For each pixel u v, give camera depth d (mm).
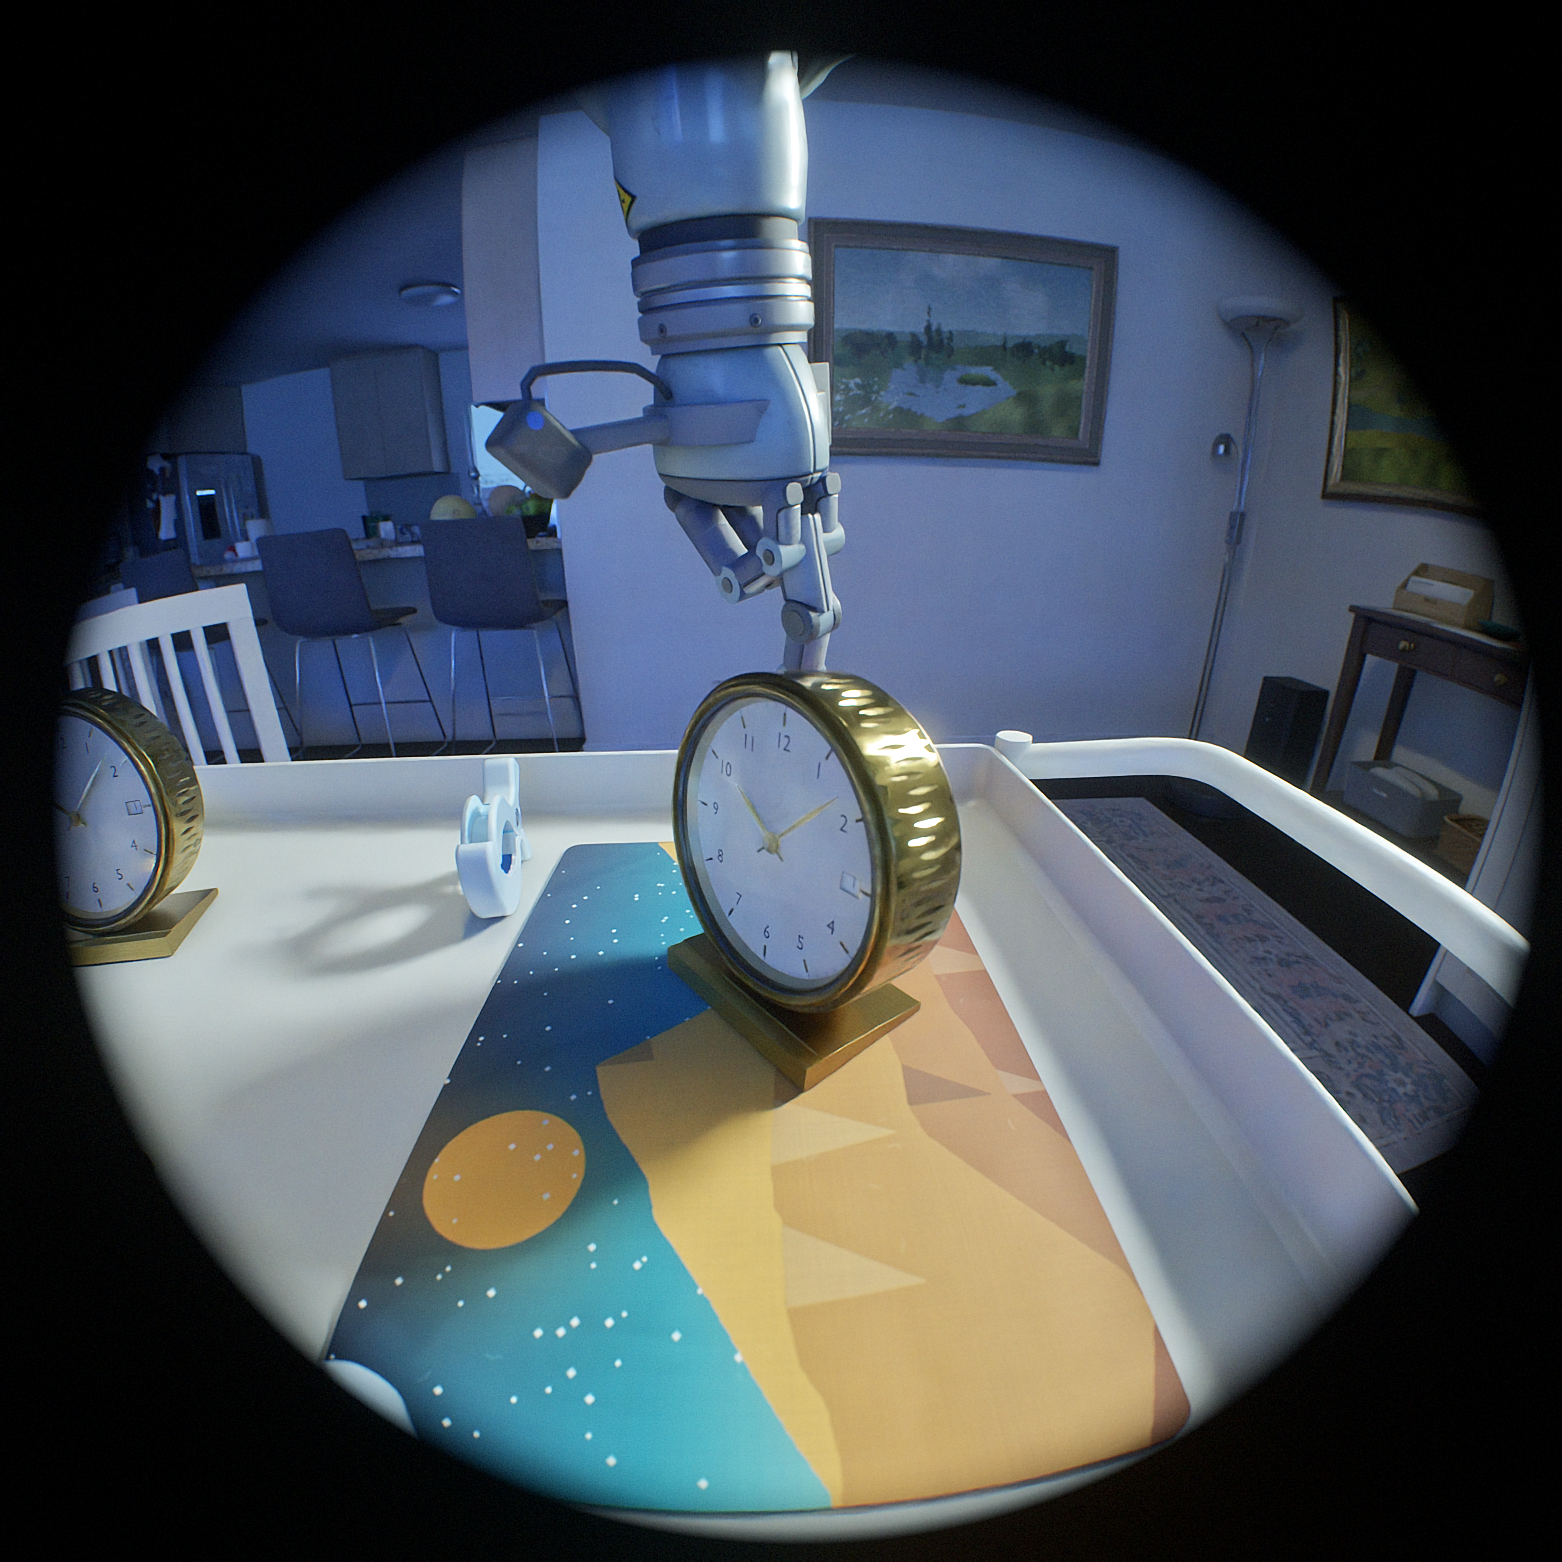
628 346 2129
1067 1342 134
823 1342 137
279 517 5315
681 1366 132
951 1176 178
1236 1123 184
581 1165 181
